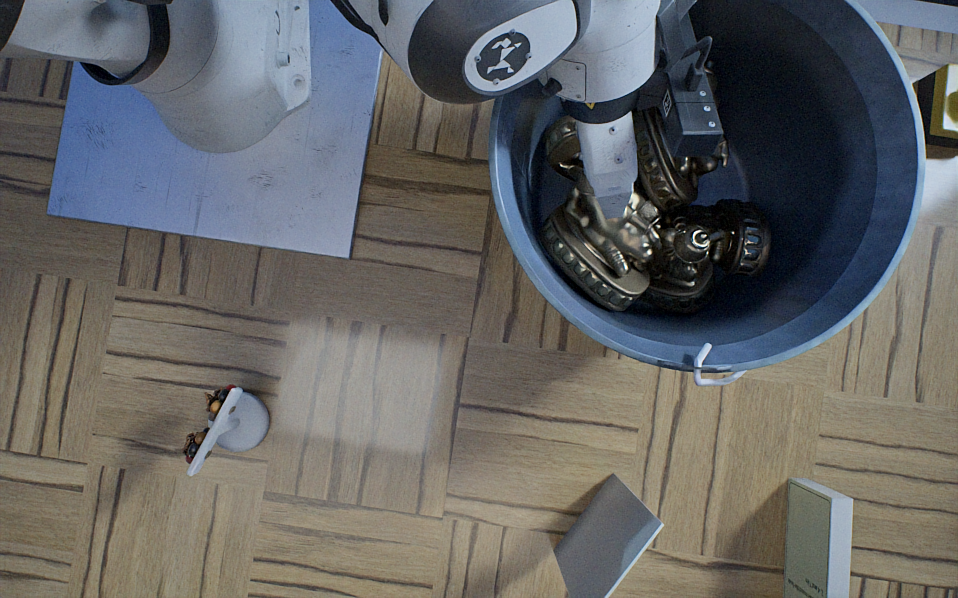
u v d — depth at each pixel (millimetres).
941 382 802
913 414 800
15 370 804
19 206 814
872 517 794
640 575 791
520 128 642
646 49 502
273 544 793
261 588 791
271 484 797
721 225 734
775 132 736
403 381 803
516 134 629
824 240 660
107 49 548
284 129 808
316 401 802
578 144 726
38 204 814
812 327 582
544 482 797
